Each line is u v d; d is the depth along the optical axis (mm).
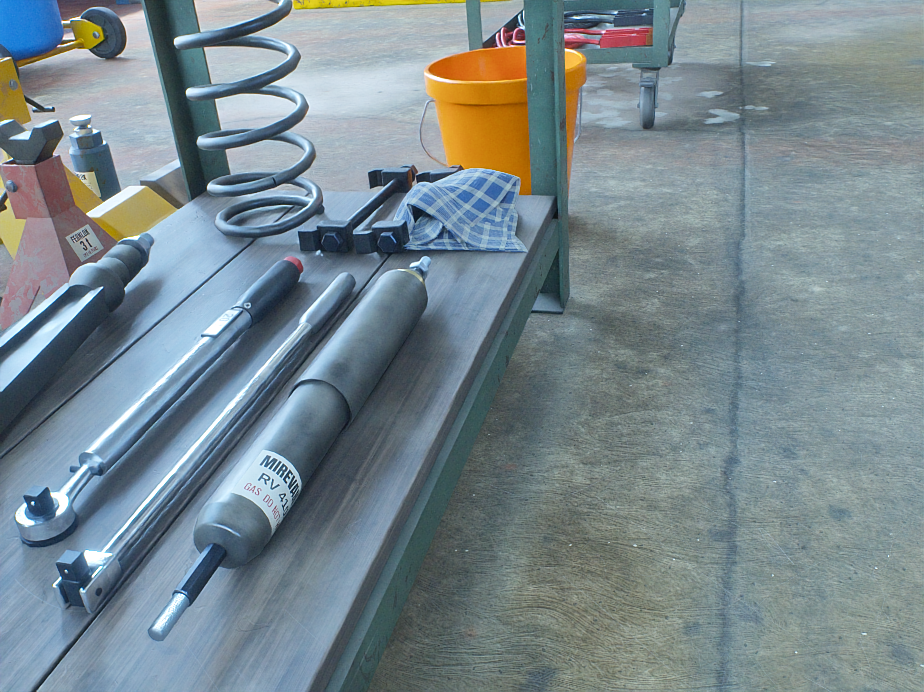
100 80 2979
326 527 656
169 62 1271
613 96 2280
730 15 3103
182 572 626
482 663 736
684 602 777
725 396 1050
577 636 753
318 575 613
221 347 876
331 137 2154
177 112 1297
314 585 605
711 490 904
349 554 629
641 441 986
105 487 721
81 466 714
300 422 688
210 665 551
